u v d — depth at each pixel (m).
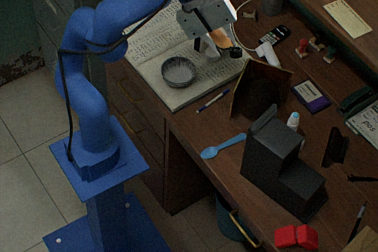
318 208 1.713
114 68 2.157
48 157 2.665
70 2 2.094
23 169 2.626
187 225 2.517
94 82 2.415
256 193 1.744
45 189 2.581
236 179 1.766
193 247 2.465
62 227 2.473
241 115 1.891
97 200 1.922
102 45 1.453
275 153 1.569
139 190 2.596
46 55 2.753
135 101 2.044
